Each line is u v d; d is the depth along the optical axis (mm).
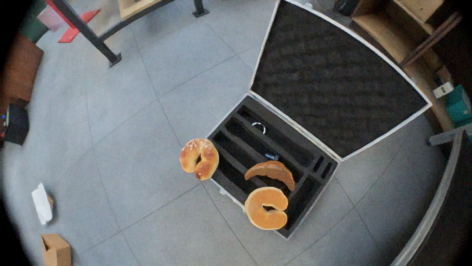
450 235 173
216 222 429
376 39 584
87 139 505
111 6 871
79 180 451
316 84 346
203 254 397
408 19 573
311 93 364
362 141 351
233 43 635
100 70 619
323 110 377
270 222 346
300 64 331
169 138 506
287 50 331
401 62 528
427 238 188
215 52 619
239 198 400
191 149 399
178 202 445
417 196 424
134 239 400
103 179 458
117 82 587
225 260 392
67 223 388
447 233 178
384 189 445
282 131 455
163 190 455
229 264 388
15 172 425
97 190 444
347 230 410
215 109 537
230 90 560
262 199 363
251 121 513
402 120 241
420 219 391
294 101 417
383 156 482
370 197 439
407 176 453
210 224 426
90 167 470
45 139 504
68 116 542
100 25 777
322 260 384
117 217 419
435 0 215
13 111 420
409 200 423
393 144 495
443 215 198
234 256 396
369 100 276
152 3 511
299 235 414
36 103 587
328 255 388
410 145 492
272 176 387
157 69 598
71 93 586
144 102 550
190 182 464
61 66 673
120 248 384
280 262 388
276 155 453
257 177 416
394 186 445
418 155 477
